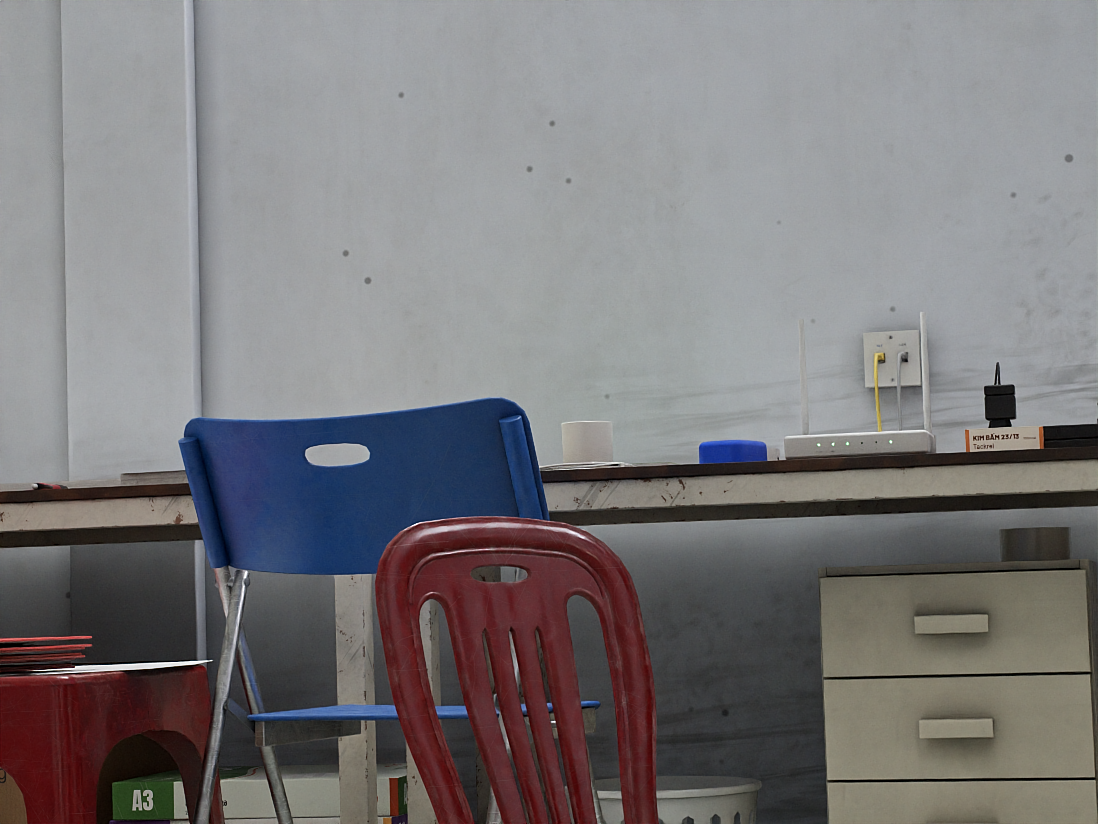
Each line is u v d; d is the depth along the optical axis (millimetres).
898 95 3881
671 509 3830
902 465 3144
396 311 4060
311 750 4044
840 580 3293
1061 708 3212
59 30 4243
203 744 3029
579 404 3973
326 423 2794
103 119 4168
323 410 4079
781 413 3892
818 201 3901
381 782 3394
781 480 3185
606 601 2384
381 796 3392
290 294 4107
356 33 4110
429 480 2783
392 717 2813
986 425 3813
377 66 4097
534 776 2255
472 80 4055
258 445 2851
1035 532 3421
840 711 3281
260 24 4154
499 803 2216
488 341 4018
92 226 4160
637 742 2347
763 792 3858
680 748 3895
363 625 3225
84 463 4134
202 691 3047
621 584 2397
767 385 3901
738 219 3930
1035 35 3836
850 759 3274
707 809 3378
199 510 2930
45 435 4198
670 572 3918
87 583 4117
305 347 4095
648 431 3943
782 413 3892
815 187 3904
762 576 3882
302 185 4115
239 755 4074
